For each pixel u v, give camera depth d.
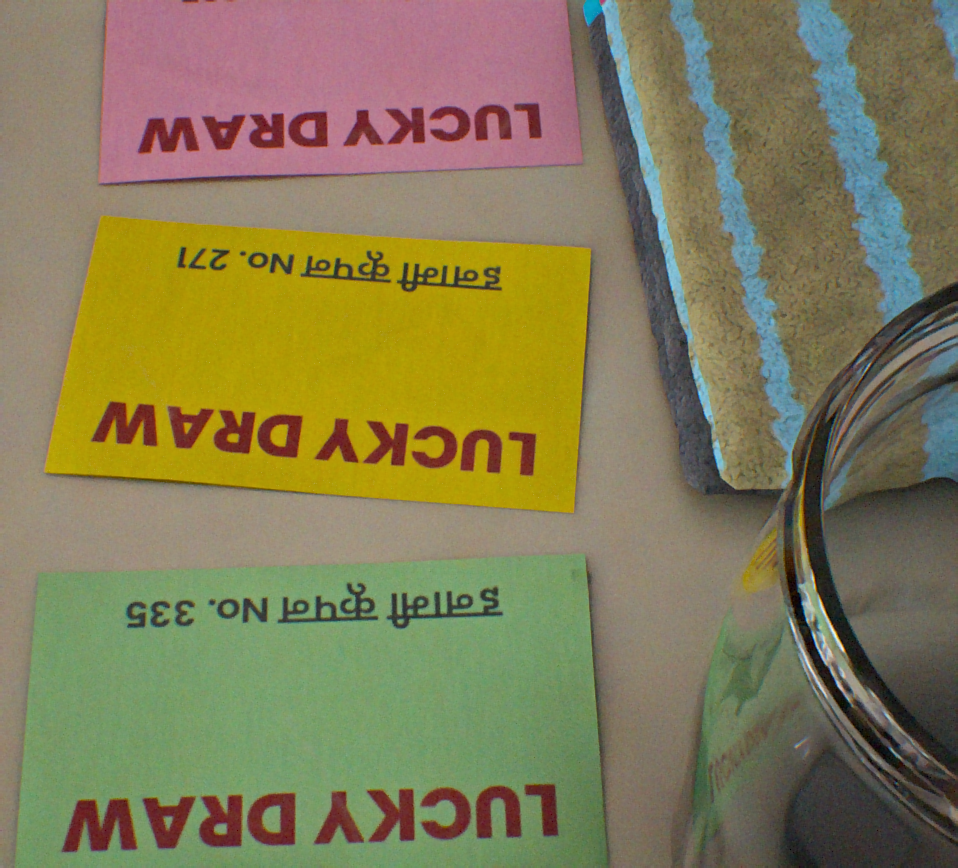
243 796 0.344
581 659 0.357
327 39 0.432
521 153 0.417
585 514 0.374
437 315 0.395
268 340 0.392
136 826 0.341
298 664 0.357
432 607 0.363
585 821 0.342
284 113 0.421
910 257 0.384
